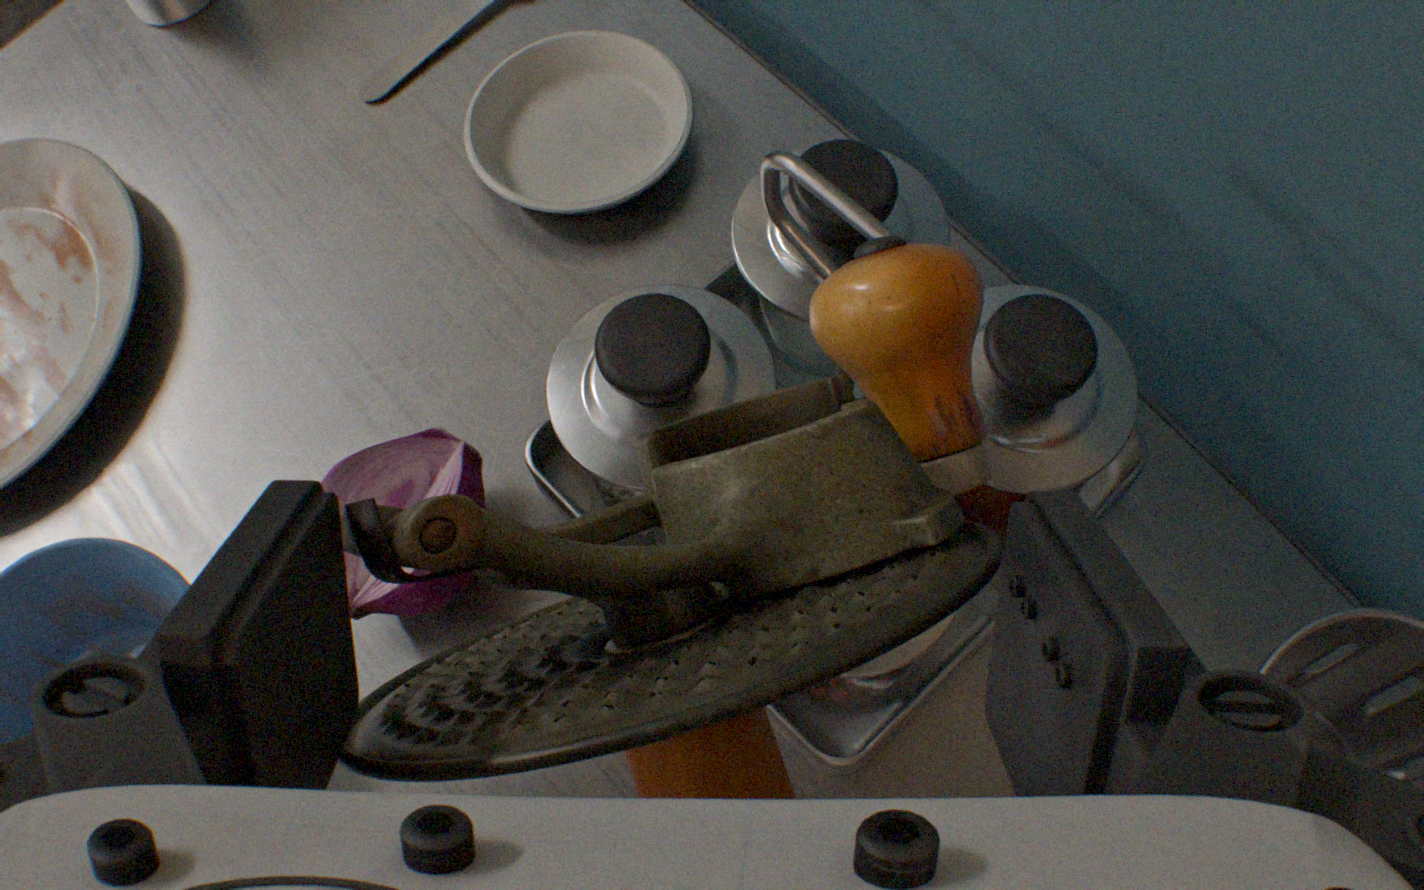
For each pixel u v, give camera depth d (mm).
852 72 615
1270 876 69
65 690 99
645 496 169
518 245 575
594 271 568
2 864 64
